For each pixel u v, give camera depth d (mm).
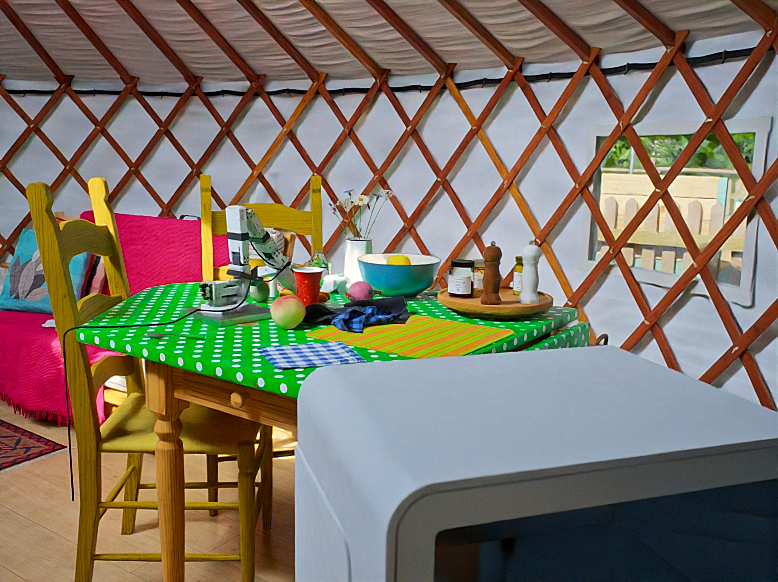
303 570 953
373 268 2054
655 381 933
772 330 2349
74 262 3541
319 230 2719
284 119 4215
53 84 4525
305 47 3802
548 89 3215
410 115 3804
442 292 2013
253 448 1788
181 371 1572
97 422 1781
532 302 1878
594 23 2735
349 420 795
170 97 4465
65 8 3755
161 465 1625
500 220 3506
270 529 2285
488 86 3474
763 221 2314
